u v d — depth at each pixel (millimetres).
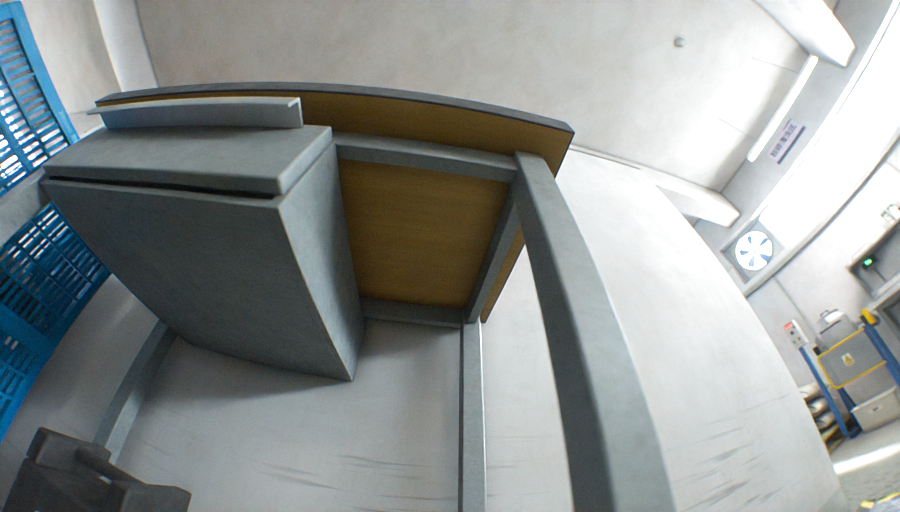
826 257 1570
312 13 1813
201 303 308
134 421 307
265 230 205
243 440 367
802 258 1839
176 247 223
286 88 272
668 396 568
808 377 1544
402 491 376
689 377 614
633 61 2054
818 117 1576
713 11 1561
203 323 359
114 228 201
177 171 173
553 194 264
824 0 1050
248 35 1859
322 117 299
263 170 189
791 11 1114
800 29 1241
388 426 454
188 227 202
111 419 249
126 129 216
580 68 2168
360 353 548
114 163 165
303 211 233
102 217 188
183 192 181
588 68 2160
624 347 147
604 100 2365
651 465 97
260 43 1933
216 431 361
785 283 2014
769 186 2276
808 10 984
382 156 299
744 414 531
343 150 293
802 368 1634
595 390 125
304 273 251
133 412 291
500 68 2223
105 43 1209
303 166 222
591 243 982
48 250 247
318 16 1839
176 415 351
